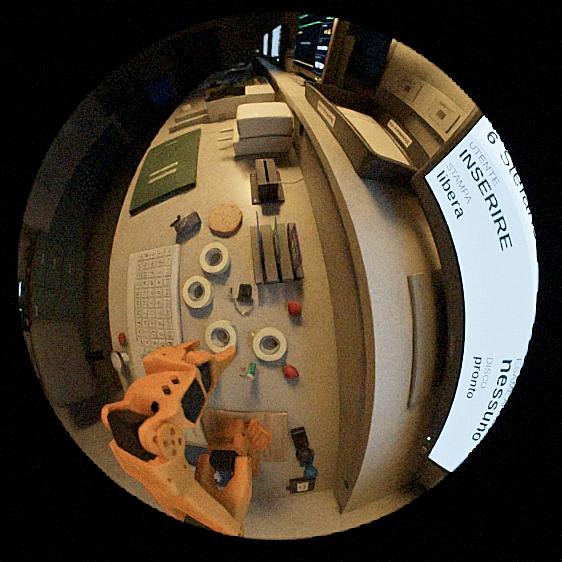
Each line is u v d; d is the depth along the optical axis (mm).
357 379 183
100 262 993
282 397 242
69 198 502
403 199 172
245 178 322
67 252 590
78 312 712
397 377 126
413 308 137
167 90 627
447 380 80
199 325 260
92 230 1053
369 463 94
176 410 60
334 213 219
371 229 156
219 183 318
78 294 749
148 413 60
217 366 142
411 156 185
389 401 120
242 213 304
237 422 182
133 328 229
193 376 94
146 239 285
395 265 150
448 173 70
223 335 260
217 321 246
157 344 230
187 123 357
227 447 120
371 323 140
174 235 290
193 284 263
